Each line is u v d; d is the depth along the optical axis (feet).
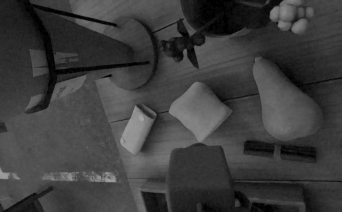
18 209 6.612
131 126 1.319
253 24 0.526
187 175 0.306
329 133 0.894
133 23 1.169
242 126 1.069
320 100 0.878
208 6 0.915
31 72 0.606
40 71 0.634
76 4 1.396
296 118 0.750
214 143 1.172
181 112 0.960
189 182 0.291
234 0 0.768
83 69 0.757
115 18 1.273
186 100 0.934
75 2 1.396
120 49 1.087
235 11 0.933
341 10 0.773
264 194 0.998
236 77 1.019
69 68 0.709
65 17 3.286
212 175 0.298
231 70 1.022
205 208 0.294
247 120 1.049
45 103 0.712
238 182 1.152
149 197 1.421
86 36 0.854
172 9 1.085
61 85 0.739
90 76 0.906
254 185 1.088
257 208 1.026
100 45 0.921
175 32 1.110
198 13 0.825
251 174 1.115
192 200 0.292
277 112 0.791
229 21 0.956
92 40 0.880
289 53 0.887
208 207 0.293
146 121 1.251
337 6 0.775
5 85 0.543
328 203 0.968
